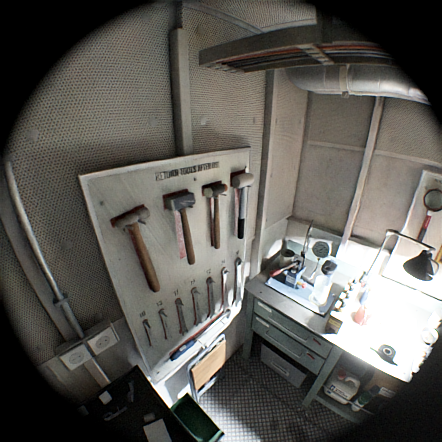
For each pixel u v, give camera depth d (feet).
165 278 2.608
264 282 4.644
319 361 3.859
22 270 1.589
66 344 1.916
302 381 4.881
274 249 5.752
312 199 5.081
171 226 2.413
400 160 3.539
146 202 2.079
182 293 2.946
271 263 5.252
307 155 4.789
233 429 4.294
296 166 4.876
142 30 1.652
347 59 1.669
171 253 2.548
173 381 4.167
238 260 3.698
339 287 4.474
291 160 4.593
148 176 2.003
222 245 3.286
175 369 3.648
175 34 1.814
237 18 2.355
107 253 1.928
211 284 3.330
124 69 1.697
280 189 4.646
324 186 4.766
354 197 4.179
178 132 2.296
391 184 3.789
